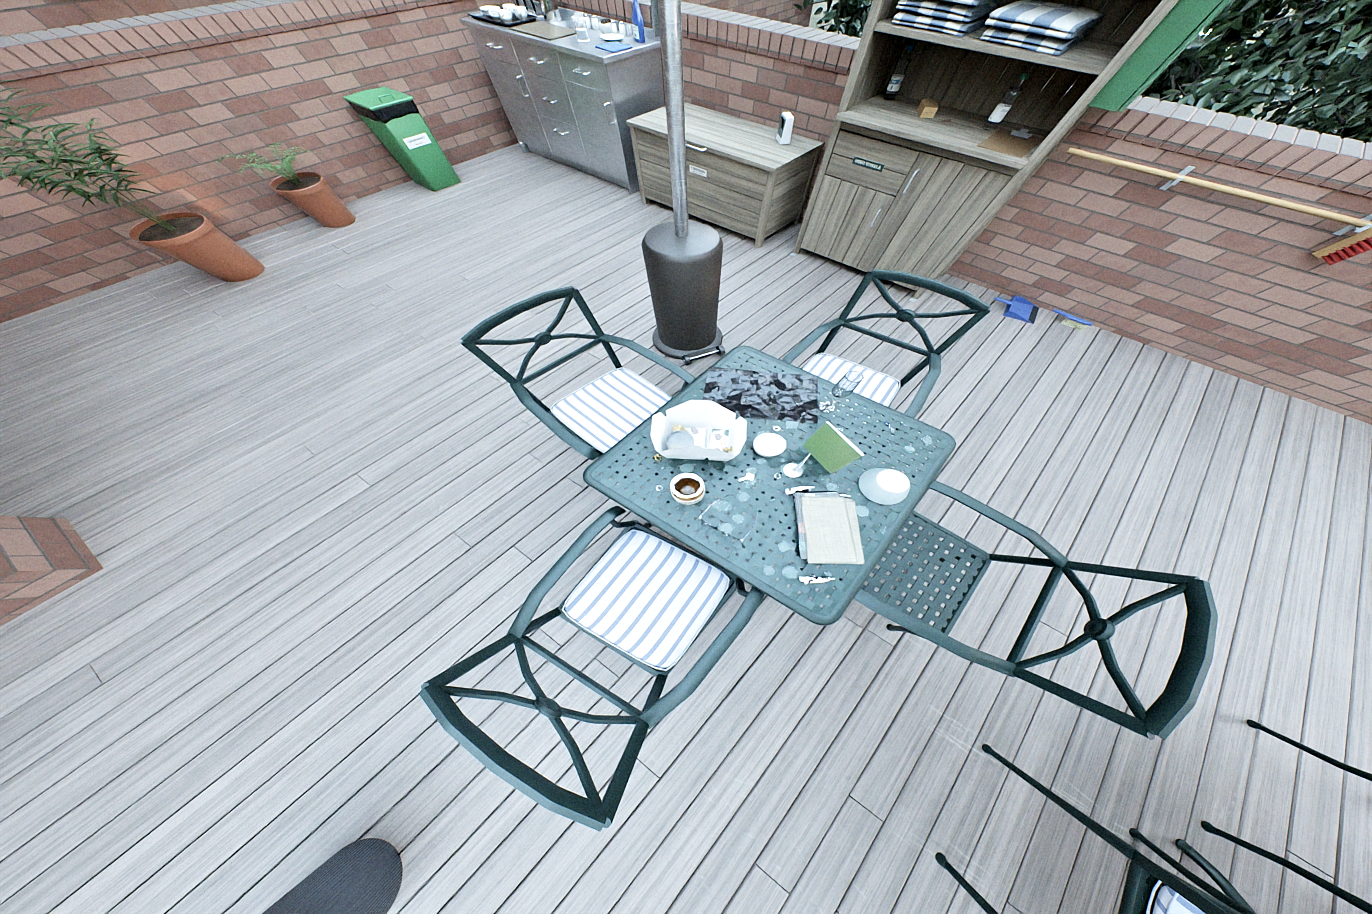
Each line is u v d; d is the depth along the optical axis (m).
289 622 1.423
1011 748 1.271
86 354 2.069
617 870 1.110
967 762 1.251
